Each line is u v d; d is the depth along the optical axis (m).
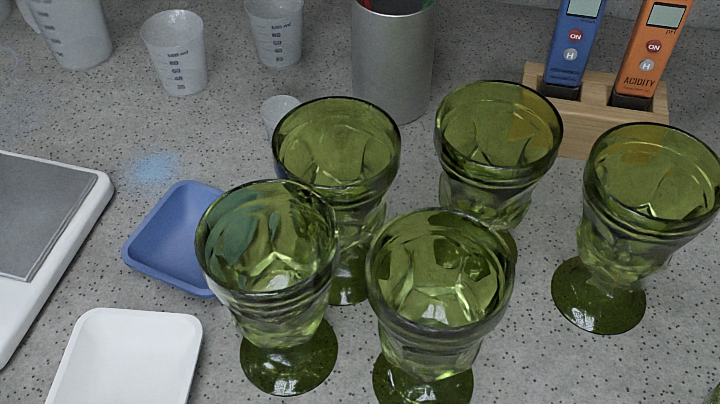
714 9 0.745
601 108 0.602
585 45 0.569
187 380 0.482
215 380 0.508
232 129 0.666
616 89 0.597
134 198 0.614
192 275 0.562
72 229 0.566
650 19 0.537
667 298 0.548
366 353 0.520
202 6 0.786
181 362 0.510
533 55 0.730
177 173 0.632
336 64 0.723
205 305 0.547
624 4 0.764
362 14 0.583
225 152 0.648
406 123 0.669
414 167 0.635
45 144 0.655
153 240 0.572
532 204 0.607
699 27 0.764
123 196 0.616
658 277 0.560
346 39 0.749
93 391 0.500
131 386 0.504
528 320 0.537
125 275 0.564
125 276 0.564
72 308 0.546
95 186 0.594
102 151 0.649
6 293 0.529
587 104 0.605
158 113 0.680
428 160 0.640
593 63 0.722
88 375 0.504
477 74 0.712
